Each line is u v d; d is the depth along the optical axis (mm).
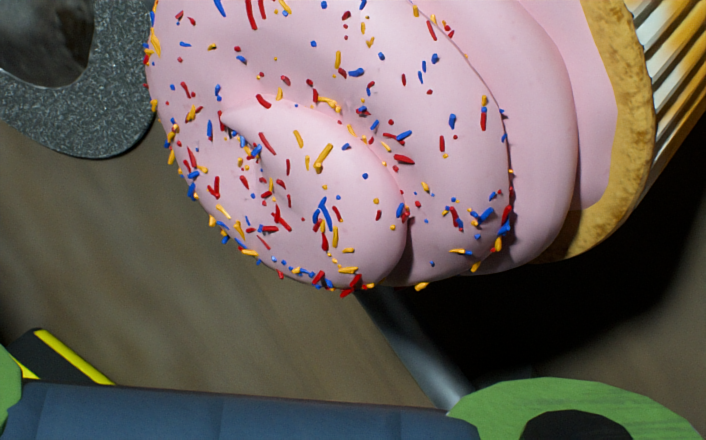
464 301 268
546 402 90
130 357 374
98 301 368
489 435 86
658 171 177
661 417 89
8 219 377
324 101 167
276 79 170
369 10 159
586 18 163
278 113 170
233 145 179
